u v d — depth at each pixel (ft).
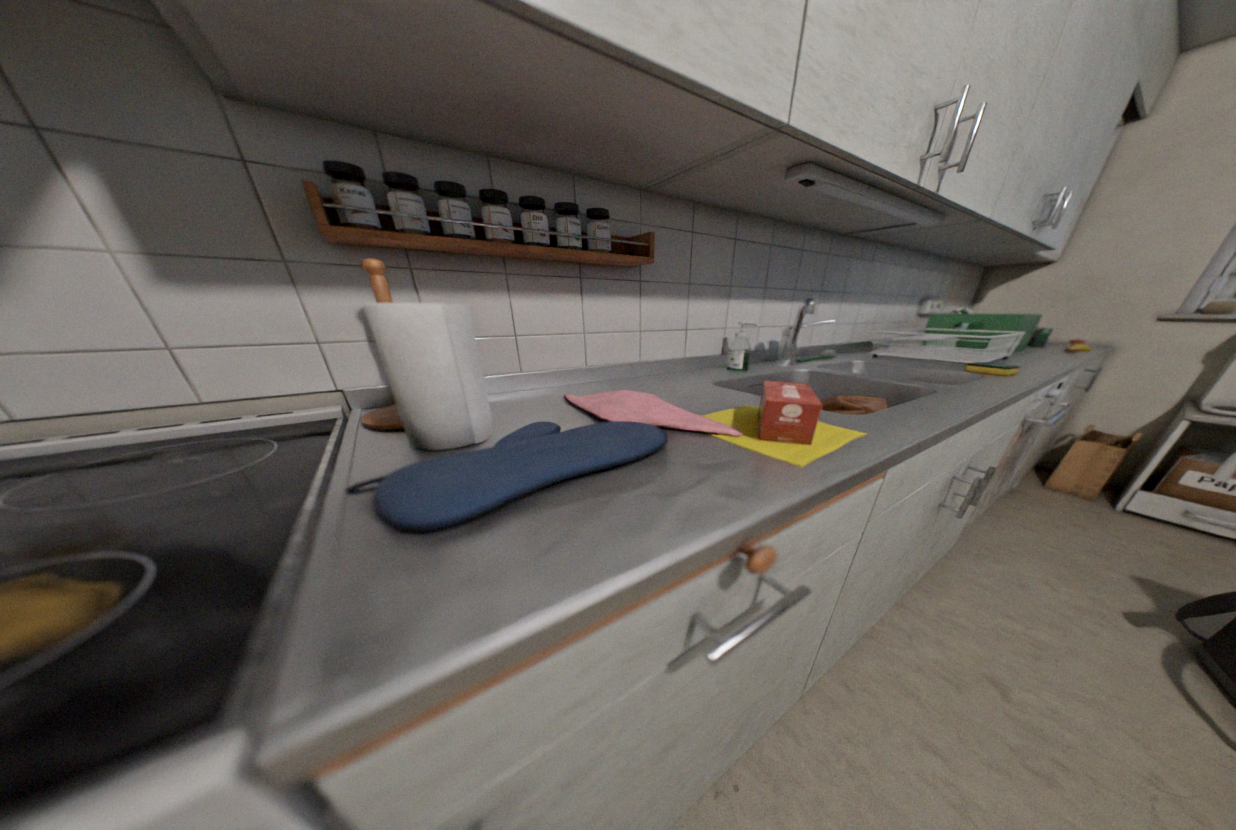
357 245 1.742
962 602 3.548
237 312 1.606
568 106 1.424
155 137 1.326
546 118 1.515
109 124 1.266
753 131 1.619
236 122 1.413
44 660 0.573
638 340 2.875
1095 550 4.326
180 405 1.631
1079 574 3.931
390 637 0.616
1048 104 2.929
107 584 0.731
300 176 1.558
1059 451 6.394
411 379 1.274
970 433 2.273
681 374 3.109
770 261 3.374
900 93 1.886
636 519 0.964
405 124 1.569
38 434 1.444
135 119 1.290
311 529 0.949
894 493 1.805
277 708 0.499
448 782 0.734
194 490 1.107
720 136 1.667
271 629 0.628
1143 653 3.027
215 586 0.727
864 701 2.647
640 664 0.999
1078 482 5.569
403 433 1.618
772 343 3.865
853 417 1.886
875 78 1.745
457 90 1.323
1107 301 5.560
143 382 1.531
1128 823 2.022
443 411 1.351
